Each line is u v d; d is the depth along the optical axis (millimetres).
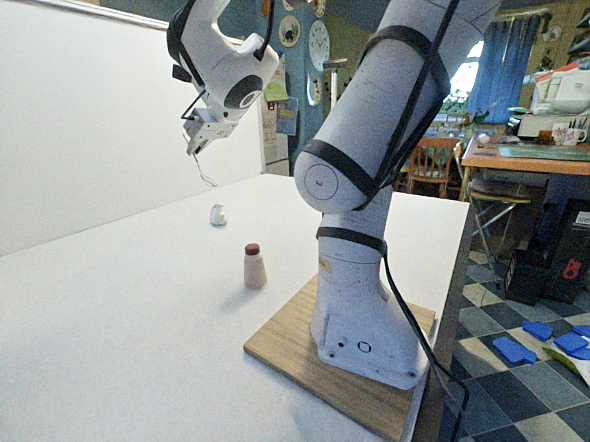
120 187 1131
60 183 965
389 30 286
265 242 921
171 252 873
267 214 1158
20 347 535
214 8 451
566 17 3655
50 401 433
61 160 955
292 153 3184
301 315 576
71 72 931
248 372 472
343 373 450
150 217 1160
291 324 553
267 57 536
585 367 1218
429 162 3330
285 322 559
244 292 676
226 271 764
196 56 475
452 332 546
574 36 3618
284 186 1553
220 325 575
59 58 899
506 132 2202
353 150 302
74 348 529
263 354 488
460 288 674
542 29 3810
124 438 382
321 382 436
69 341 546
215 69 480
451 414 1113
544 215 2482
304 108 2909
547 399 1159
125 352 517
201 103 1367
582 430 1048
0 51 791
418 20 275
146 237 980
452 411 1124
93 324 587
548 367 1297
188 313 611
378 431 373
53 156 935
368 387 426
